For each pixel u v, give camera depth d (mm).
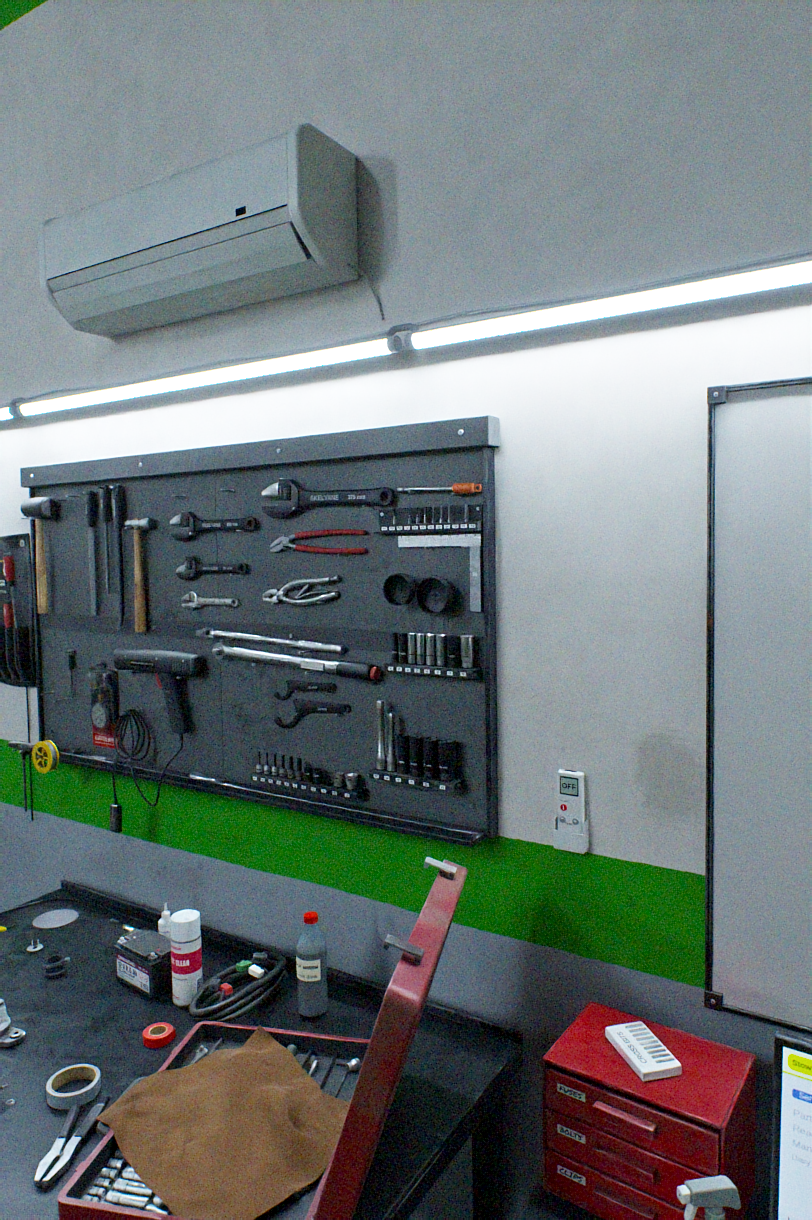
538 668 1630
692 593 1462
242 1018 1747
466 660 1654
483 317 1652
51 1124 1432
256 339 1980
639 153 1469
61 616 2417
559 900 1634
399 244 1749
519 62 1581
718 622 1427
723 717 1431
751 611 1397
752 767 1410
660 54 1440
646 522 1499
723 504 1412
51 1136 1402
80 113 2282
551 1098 1374
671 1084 1309
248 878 2096
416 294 1733
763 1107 1445
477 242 1650
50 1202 1259
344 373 1845
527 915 1674
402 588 1746
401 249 1747
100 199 2257
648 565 1501
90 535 2301
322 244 1694
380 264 1778
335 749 1892
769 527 1374
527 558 1630
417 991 1085
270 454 1909
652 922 1534
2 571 2595
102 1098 1498
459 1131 1422
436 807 1752
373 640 1814
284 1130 1329
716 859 1451
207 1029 1641
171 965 1863
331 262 1721
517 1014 1699
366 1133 1085
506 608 1661
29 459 2498
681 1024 1516
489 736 1660
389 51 1736
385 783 1821
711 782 1443
